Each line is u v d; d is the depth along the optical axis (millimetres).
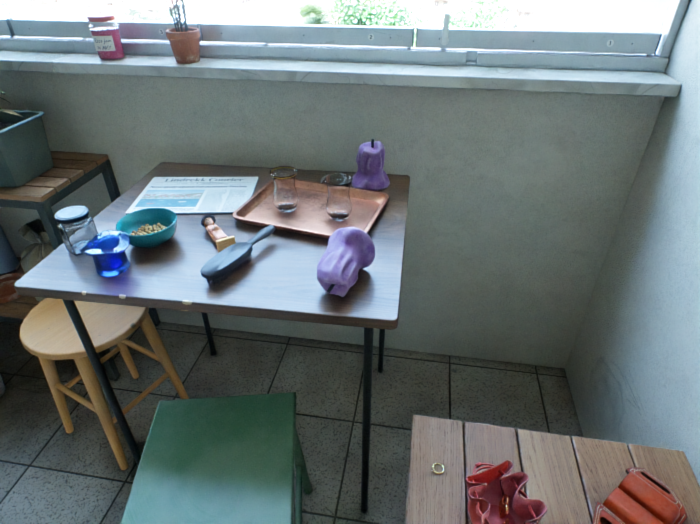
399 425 1462
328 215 1086
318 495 1279
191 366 1667
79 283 876
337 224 1051
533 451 864
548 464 843
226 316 1787
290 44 1274
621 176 1245
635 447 870
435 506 781
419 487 808
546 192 1303
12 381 1613
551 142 1225
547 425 1463
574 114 1177
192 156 1423
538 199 1319
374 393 1566
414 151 1300
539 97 1169
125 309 1246
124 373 1641
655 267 1092
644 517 733
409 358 1698
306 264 925
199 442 938
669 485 810
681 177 1017
